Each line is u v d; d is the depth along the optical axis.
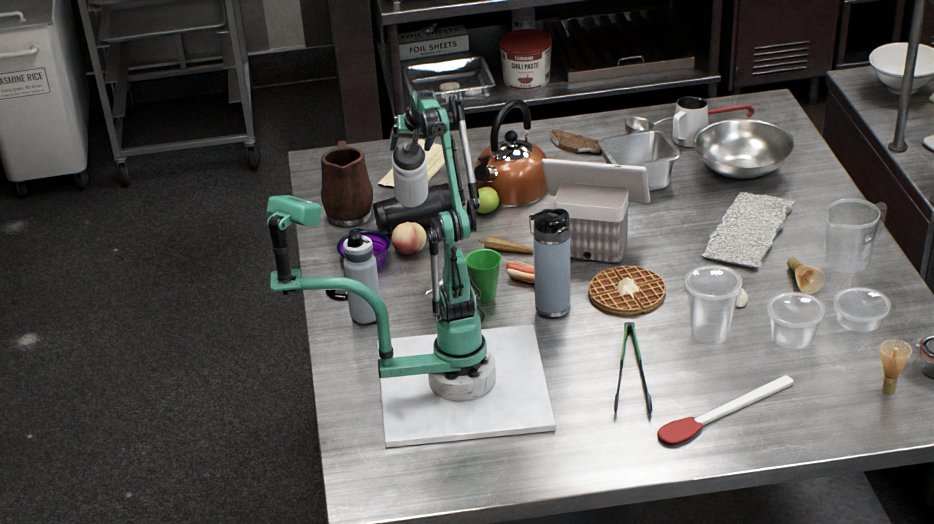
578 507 2.852
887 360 2.973
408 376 3.130
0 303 5.047
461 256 2.893
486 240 3.500
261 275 5.058
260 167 5.642
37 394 4.629
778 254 3.412
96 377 4.674
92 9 5.156
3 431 4.496
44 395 4.622
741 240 3.436
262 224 5.317
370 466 2.942
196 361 4.700
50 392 4.631
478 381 3.028
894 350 2.932
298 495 4.166
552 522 3.631
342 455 2.974
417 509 2.833
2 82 5.222
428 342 3.219
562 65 5.629
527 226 3.588
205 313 4.906
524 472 2.892
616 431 2.967
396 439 2.972
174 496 4.204
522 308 3.323
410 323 3.311
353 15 5.178
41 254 5.273
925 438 2.880
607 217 3.349
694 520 3.628
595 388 3.080
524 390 3.063
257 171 5.619
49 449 4.412
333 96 6.054
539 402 3.029
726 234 3.456
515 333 3.220
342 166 3.526
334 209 3.607
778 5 5.349
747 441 2.913
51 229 5.403
